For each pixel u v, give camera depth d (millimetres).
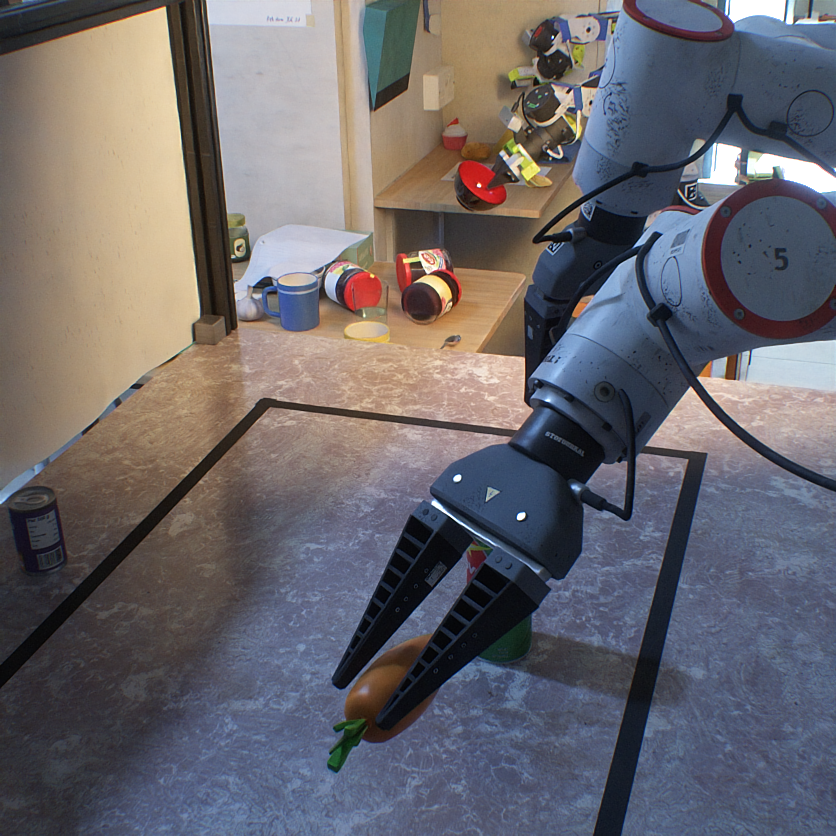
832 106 824
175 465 1580
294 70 2622
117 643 1240
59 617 1283
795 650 1203
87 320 1654
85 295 1642
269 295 2543
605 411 677
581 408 685
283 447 1618
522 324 3437
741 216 582
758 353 4021
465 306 2459
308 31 2573
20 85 1452
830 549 1365
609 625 1247
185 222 1877
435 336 2321
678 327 637
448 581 1326
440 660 659
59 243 1566
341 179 2701
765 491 1484
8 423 1532
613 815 1011
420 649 717
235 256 2721
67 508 1488
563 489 675
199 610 1289
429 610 1279
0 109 1425
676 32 799
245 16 2601
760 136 842
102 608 1296
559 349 705
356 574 1343
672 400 700
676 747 1083
